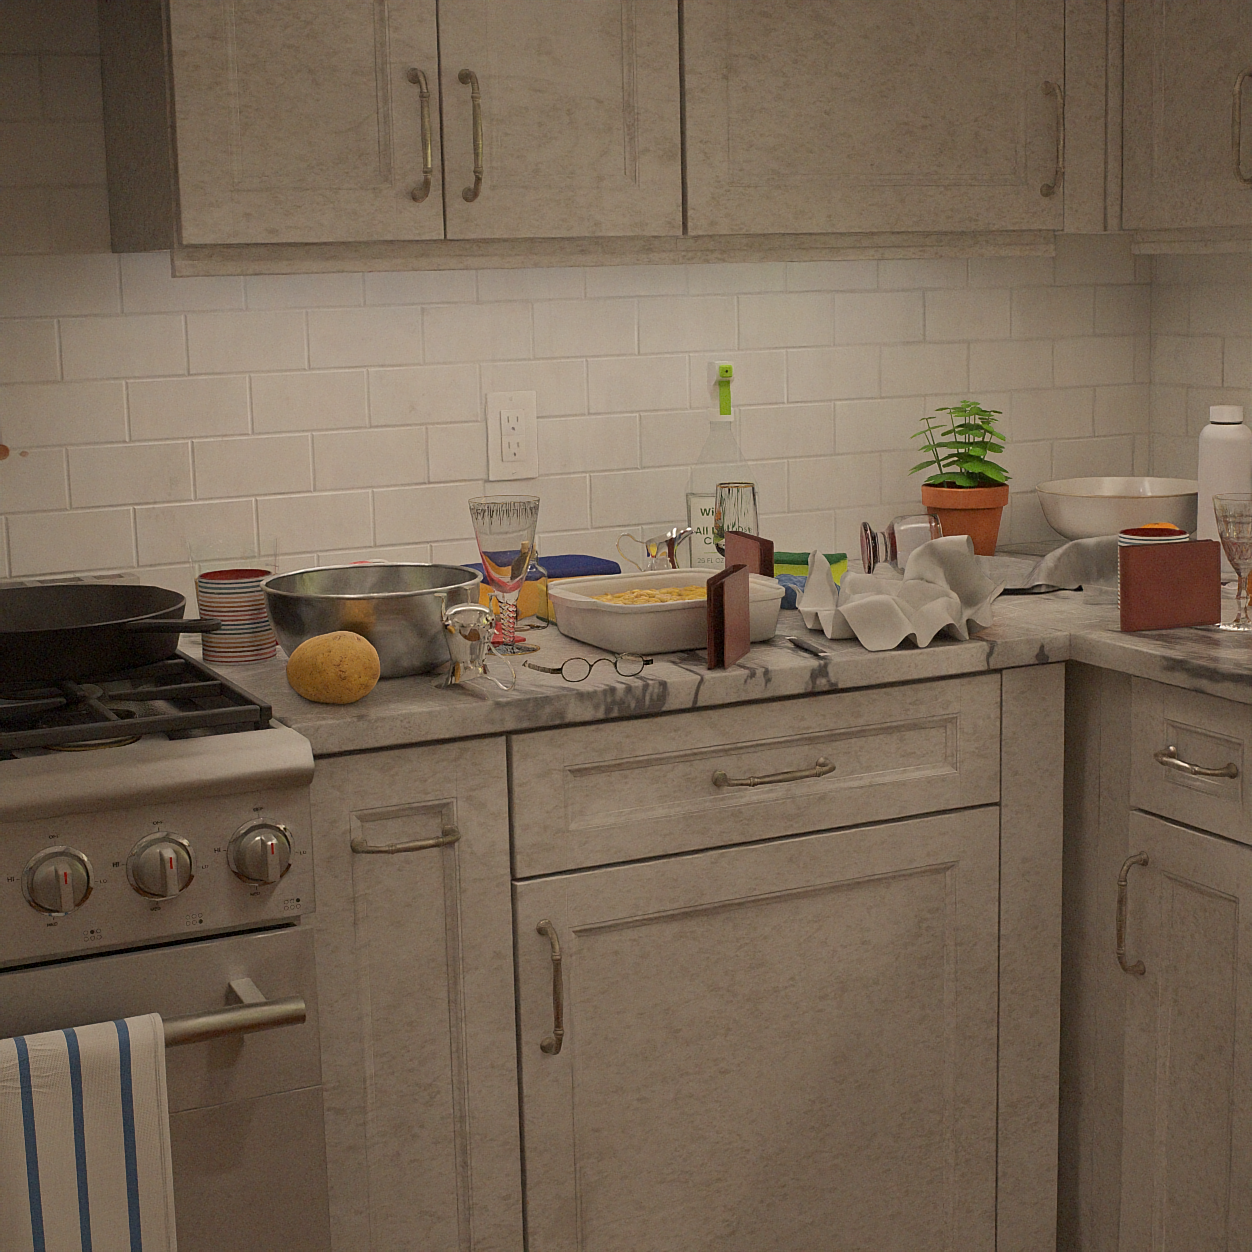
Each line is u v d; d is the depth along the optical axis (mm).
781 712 2271
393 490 2701
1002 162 2669
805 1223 2392
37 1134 1815
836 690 2317
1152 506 2860
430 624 2188
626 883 2217
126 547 2561
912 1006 2414
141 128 2320
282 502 2639
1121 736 2422
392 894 2110
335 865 2070
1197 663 2217
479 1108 2178
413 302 2677
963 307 3043
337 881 2074
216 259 2263
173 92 2197
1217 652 2265
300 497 2648
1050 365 3125
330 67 2273
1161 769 2331
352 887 2082
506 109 2368
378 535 2701
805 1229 2393
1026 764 2429
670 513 2881
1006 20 2641
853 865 2340
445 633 2142
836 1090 2384
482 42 2336
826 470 2980
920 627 2340
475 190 2329
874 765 2344
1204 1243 2351
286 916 1976
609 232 2436
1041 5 2652
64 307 2488
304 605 2172
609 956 2230
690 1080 2296
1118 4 2701
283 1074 1996
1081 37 2687
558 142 2401
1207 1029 2314
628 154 2438
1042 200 2694
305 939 1987
